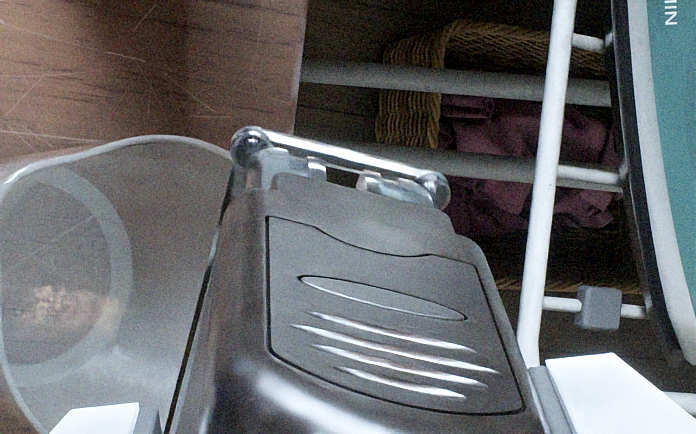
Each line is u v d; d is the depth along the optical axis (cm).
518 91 124.5
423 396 12.9
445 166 126.2
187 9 45.2
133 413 15.1
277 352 12.9
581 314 55.6
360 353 13.3
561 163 123.3
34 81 42.9
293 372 12.6
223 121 45.9
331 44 146.9
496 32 141.3
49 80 43.1
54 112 43.2
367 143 129.1
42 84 43.0
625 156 55.2
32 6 42.7
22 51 42.6
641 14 53.7
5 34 42.4
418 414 12.5
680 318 55.5
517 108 150.2
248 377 12.6
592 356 15.3
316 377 12.7
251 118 46.4
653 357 170.1
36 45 42.8
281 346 13.0
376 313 14.3
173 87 45.1
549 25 160.4
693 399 56.8
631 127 55.2
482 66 155.4
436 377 13.4
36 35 42.8
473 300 15.3
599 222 155.5
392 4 150.3
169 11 44.9
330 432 12.2
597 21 163.7
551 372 14.9
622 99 55.0
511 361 14.1
